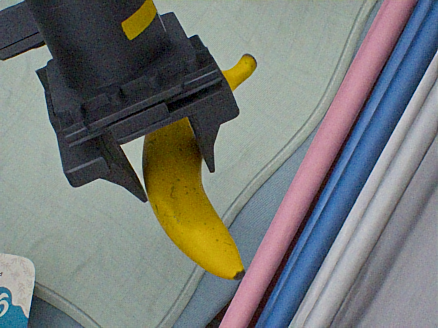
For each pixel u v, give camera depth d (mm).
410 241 376
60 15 560
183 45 583
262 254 382
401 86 355
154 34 580
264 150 891
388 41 352
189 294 877
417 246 354
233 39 903
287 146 891
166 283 878
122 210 886
